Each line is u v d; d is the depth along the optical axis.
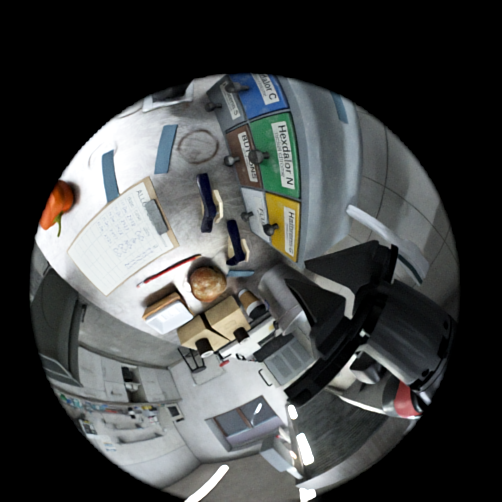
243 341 0.530
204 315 0.464
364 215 0.144
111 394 0.749
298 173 0.103
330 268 0.113
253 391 1.993
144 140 0.064
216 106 0.051
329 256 0.107
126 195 0.118
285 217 0.175
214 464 0.971
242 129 0.090
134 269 0.214
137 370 1.613
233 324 0.490
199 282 0.296
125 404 0.839
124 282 0.217
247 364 2.299
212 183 0.194
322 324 0.058
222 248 0.317
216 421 1.920
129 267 0.204
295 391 0.060
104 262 0.157
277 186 0.142
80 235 0.088
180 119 0.062
